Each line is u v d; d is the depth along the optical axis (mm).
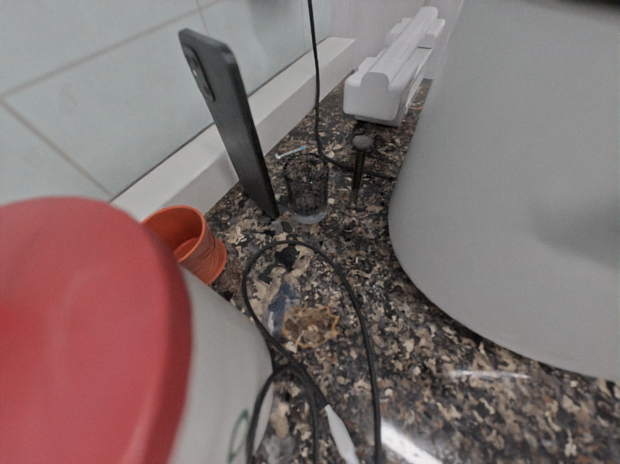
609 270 81
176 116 258
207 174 262
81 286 62
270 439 158
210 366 80
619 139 62
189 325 67
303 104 366
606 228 74
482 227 109
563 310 104
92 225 75
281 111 327
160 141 254
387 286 209
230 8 259
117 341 53
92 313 57
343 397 167
